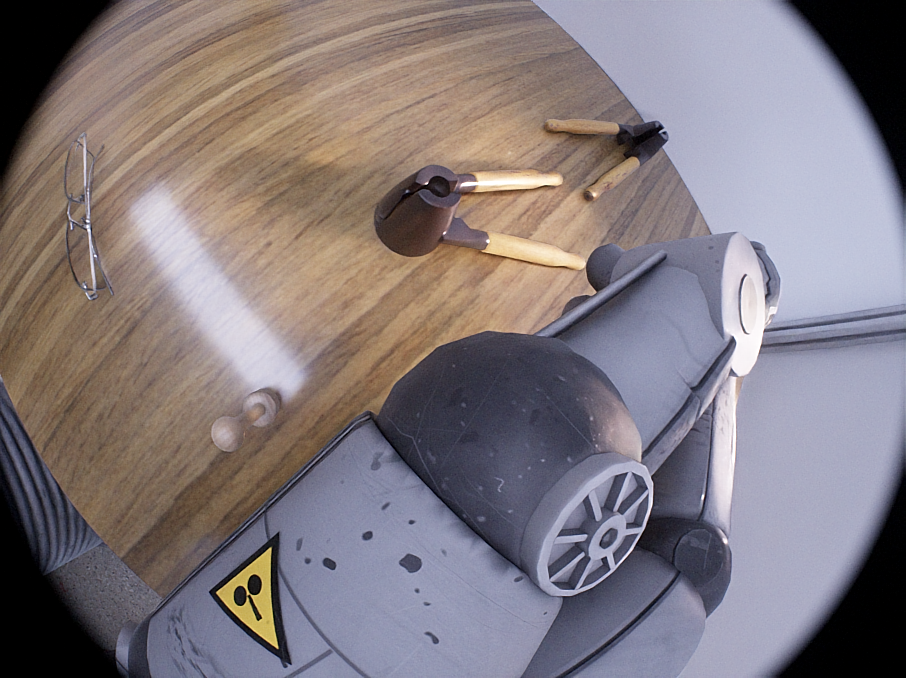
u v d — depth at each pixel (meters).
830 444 0.240
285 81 0.212
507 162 0.286
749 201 0.358
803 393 0.332
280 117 0.211
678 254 0.057
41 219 0.119
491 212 0.274
